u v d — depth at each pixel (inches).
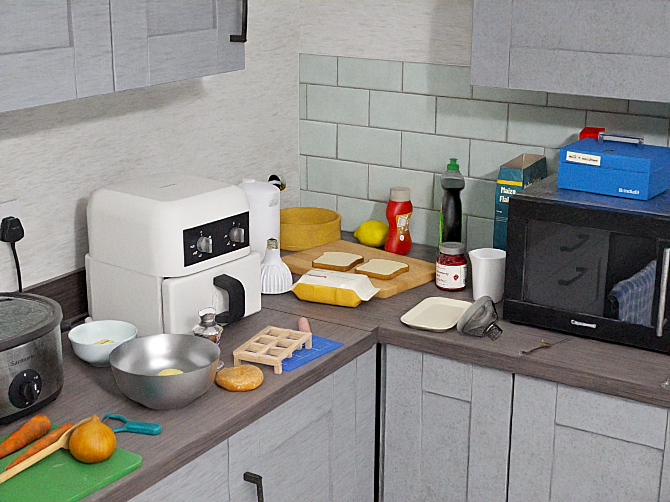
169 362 81.42
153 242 84.36
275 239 101.17
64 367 84.27
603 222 86.47
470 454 92.32
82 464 68.35
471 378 90.47
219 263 88.15
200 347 80.75
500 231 101.79
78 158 93.38
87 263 90.72
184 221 84.36
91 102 93.66
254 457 80.70
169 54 82.21
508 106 107.67
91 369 83.92
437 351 90.63
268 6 113.21
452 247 101.34
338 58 116.63
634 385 82.03
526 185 100.67
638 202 88.33
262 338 87.18
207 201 86.47
